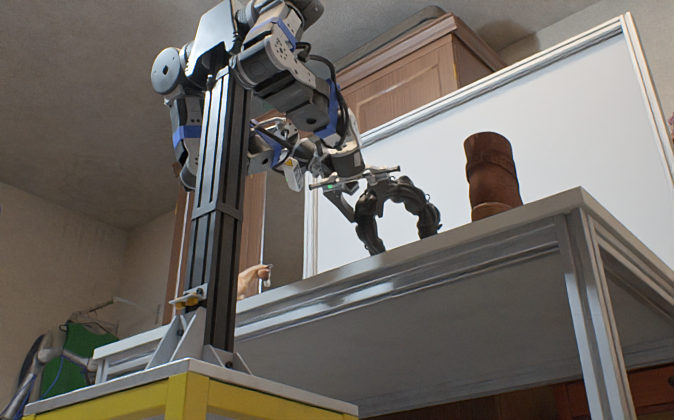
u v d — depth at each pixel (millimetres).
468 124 2113
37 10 2906
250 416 869
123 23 2972
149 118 3558
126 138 3712
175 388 815
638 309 1318
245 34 1324
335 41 3070
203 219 1171
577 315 912
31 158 3878
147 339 1485
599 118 1832
